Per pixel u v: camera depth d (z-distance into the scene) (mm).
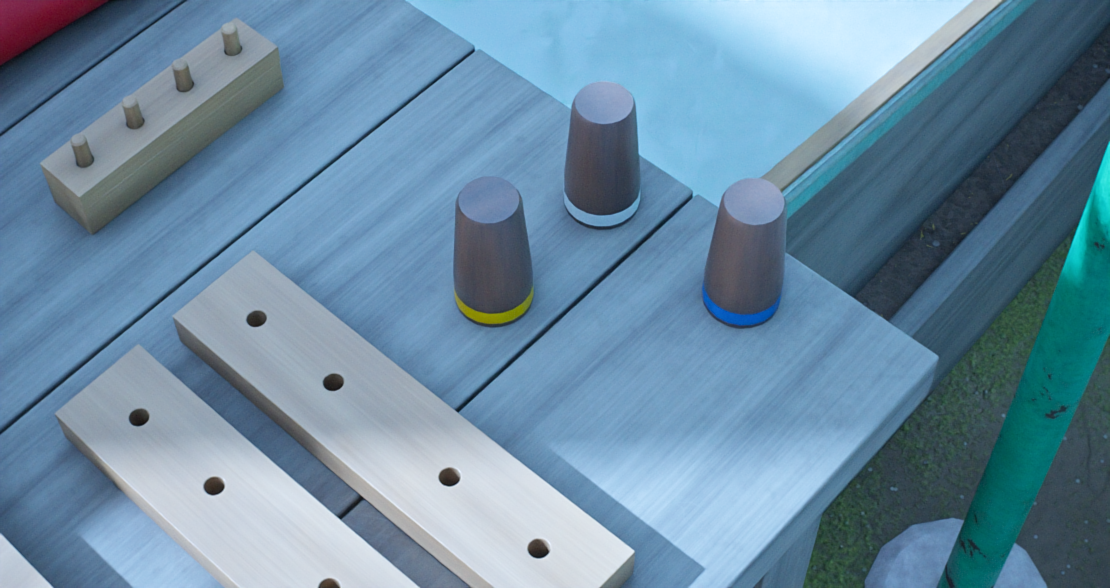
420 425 728
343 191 830
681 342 776
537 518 702
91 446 723
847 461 741
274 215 822
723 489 731
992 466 1311
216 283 773
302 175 836
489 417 754
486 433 749
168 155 827
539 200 825
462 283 766
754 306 767
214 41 850
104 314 788
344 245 811
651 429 749
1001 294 1655
